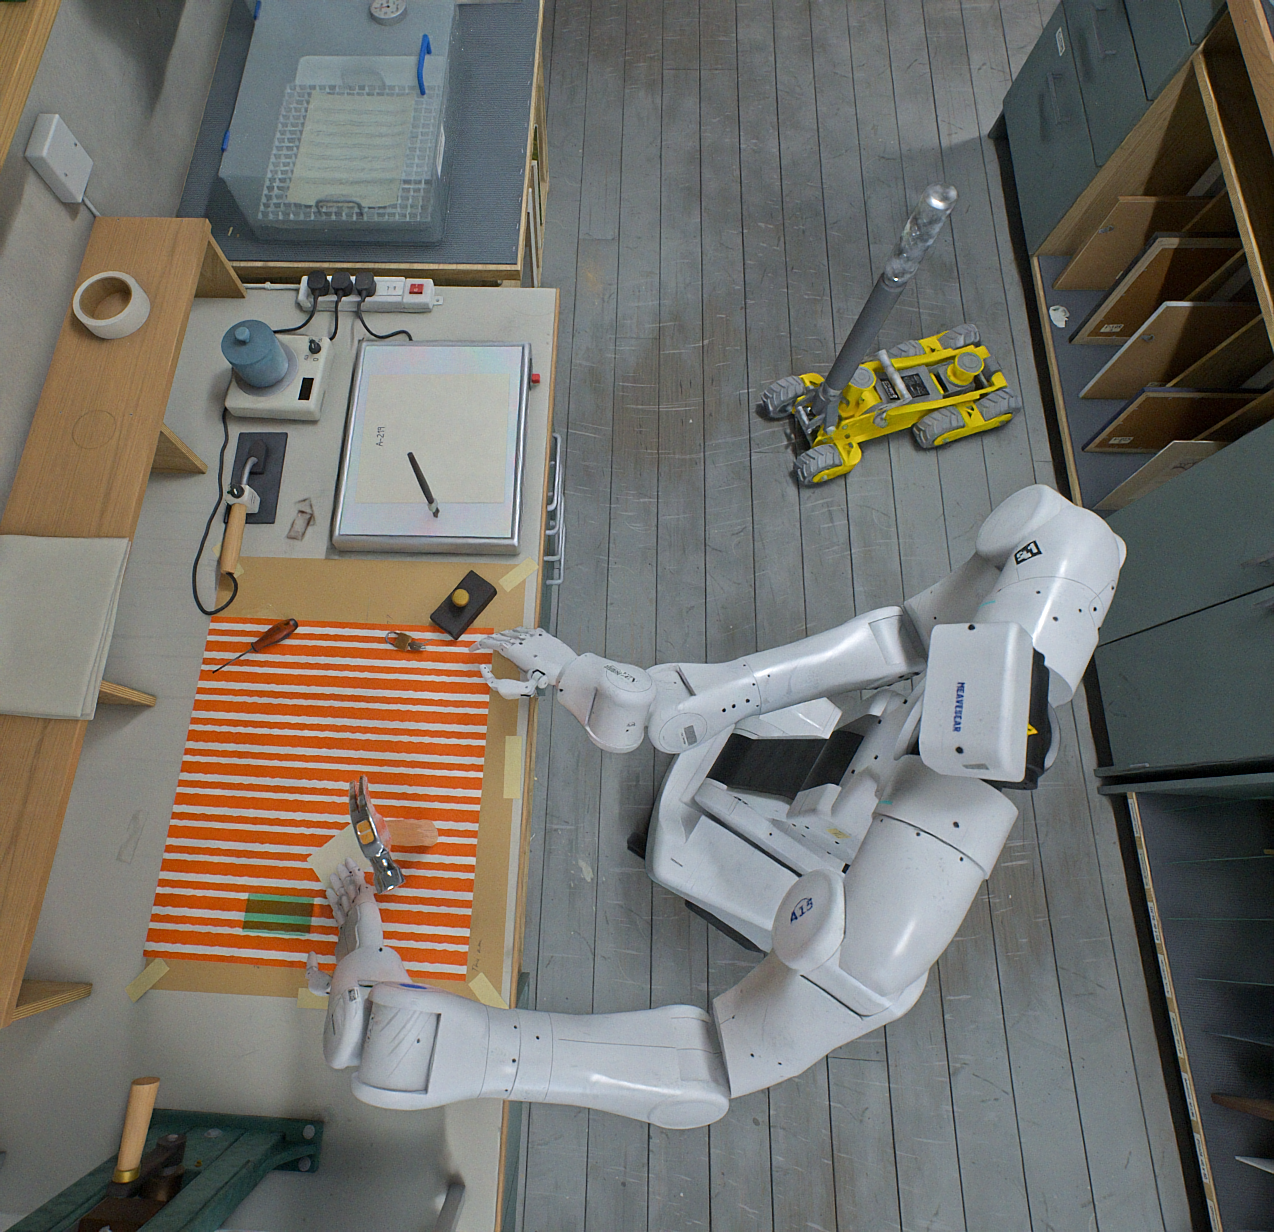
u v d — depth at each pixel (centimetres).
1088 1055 171.1
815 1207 164.1
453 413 122.5
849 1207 163.8
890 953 60.0
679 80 271.5
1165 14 175.8
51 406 110.4
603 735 94.1
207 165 147.0
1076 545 69.3
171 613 118.0
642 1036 76.2
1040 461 218.4
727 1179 166.3
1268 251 151.2
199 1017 99.6
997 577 78.5
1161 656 167.0
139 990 100.9
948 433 211.4
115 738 112.0
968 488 216.3
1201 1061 158.9
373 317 134.3
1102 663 185.9
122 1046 98.9
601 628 207.5
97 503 105.0
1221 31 164.4
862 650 95.2
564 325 239.7
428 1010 70.5
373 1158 93.8
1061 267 224.1
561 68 275.8
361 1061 70.8
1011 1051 171.8
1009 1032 173.0
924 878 60.4
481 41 154.8
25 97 79.0
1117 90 190.5
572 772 195.6
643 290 242.8
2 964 86.5
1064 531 70.7
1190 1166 164.0
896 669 94.0
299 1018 99.1
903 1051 172.6
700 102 267.8
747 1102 170.7
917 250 146.9
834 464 207.7
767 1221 163.6
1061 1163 165.0
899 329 234.3
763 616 206.8
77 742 94.9
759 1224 163.5
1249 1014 161.3
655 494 219.7
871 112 263.0
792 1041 67.5
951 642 62.3
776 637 204.8
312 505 123.0
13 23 79.8
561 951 182.2
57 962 102.5
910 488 217.1
